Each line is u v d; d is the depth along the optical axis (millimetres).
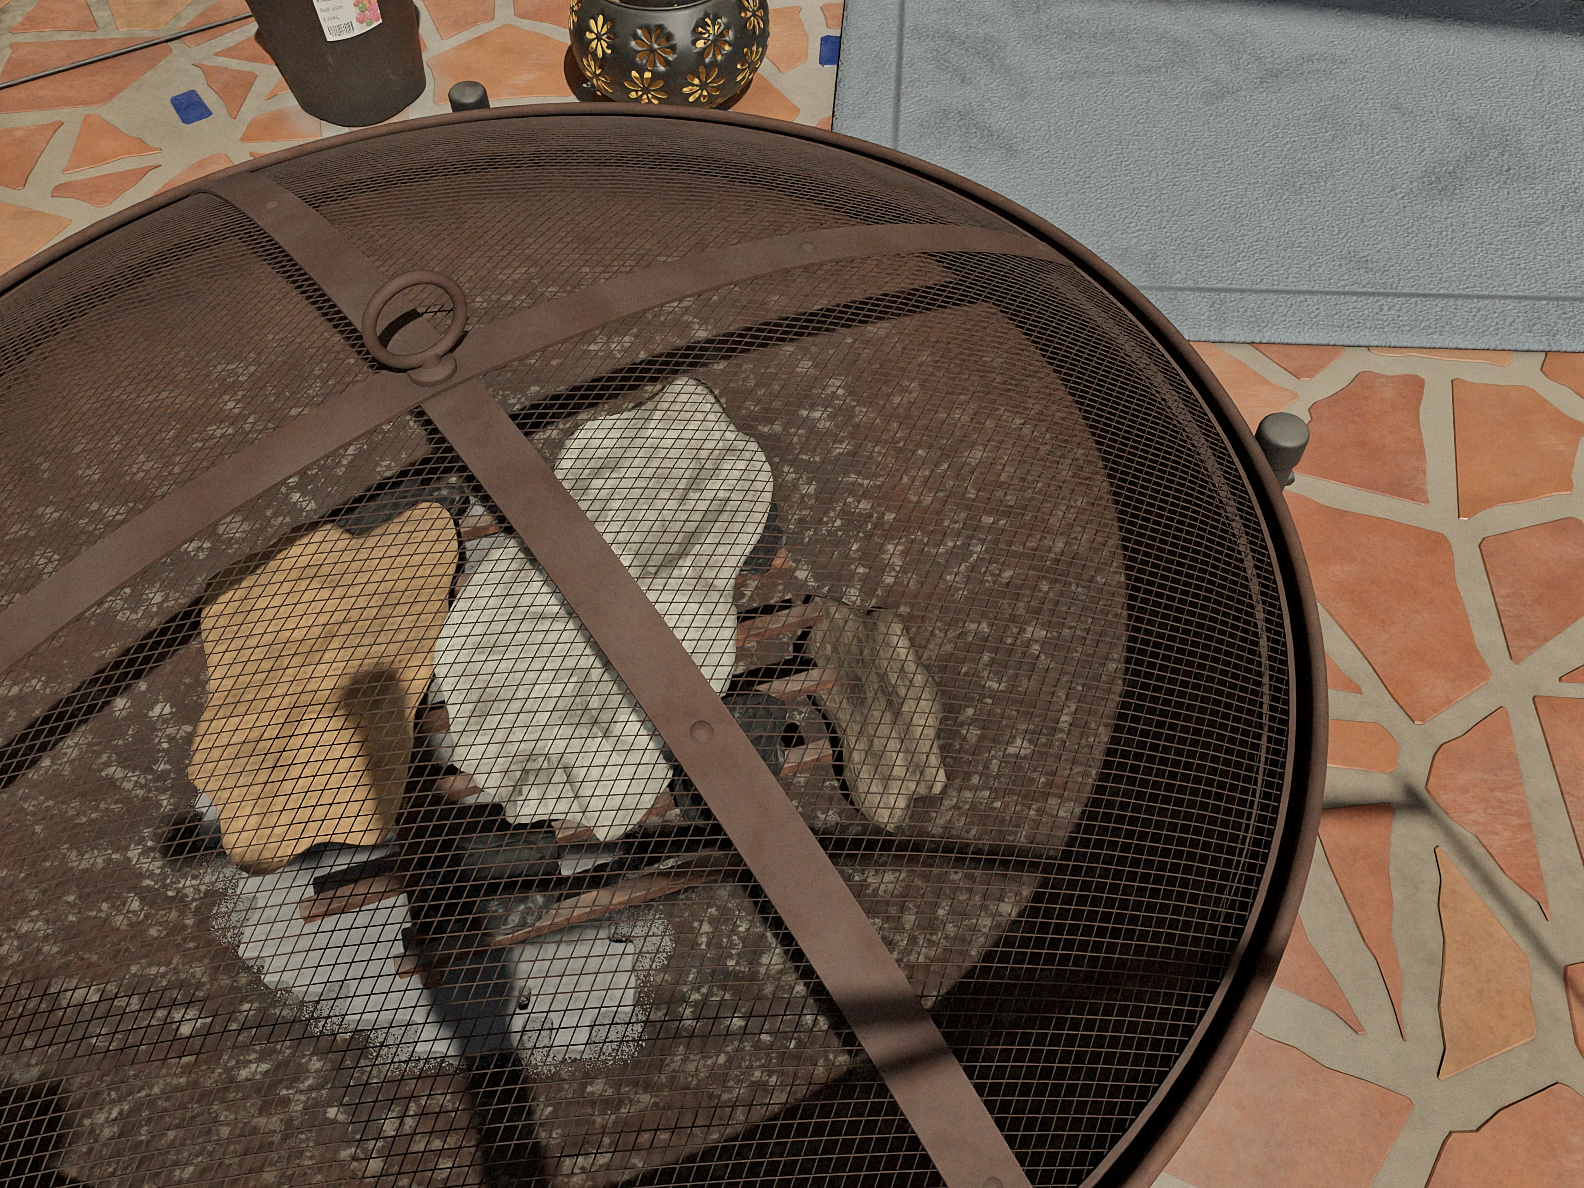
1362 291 1111
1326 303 1103
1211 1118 714
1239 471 645
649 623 465
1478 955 765
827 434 853
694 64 1198
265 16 1226
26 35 1426
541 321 542
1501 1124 709
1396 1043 737
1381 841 810
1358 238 1154
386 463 860
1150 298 1114
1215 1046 476
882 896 676
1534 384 1048
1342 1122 711
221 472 500
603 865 691
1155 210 1186
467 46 1393
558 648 633
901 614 784
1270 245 1151
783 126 831
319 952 659
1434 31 1349
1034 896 647
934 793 698
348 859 691
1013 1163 438
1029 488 795
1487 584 930
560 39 1399
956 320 845
